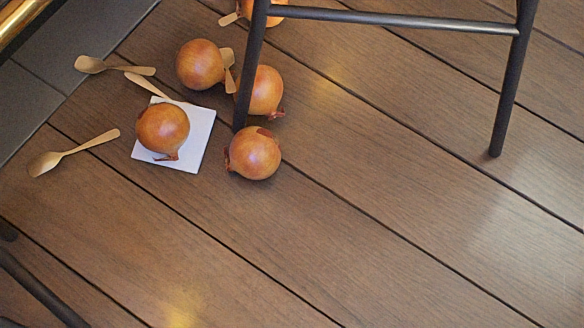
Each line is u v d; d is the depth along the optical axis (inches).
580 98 45.84
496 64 46.77
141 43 47.13
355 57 46.85
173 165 43.41
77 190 43.02
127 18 47.87
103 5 48.26
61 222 42.23
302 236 42.04
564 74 46.53
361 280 41.04
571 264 41.52
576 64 46.82
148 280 40.92
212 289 40.75
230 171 43.62
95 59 46.35
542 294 40.82
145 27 47.62
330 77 46.25
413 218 42.54
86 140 44.35
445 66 46.65
